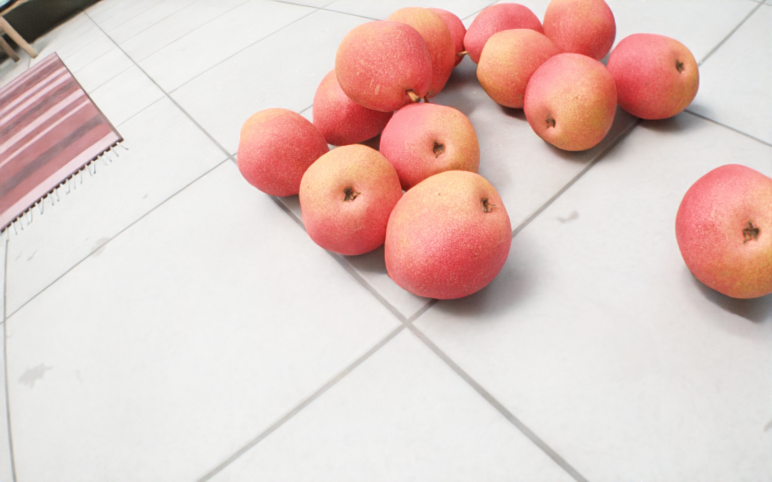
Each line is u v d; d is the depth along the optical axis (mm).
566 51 409
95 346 352
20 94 1132
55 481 270
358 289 322
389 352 281
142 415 294
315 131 385
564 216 316
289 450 253
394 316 299
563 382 238
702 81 377
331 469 239
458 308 290
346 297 320
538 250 303
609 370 234
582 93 310
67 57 1271
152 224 450
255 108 562
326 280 335
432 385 259
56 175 609
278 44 704
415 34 335
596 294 268
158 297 372
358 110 395
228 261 379
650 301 253
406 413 251
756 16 435
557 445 216
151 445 275
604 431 213
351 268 337
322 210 293
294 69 613
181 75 743
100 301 390
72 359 349
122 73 885
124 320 364
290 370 291
